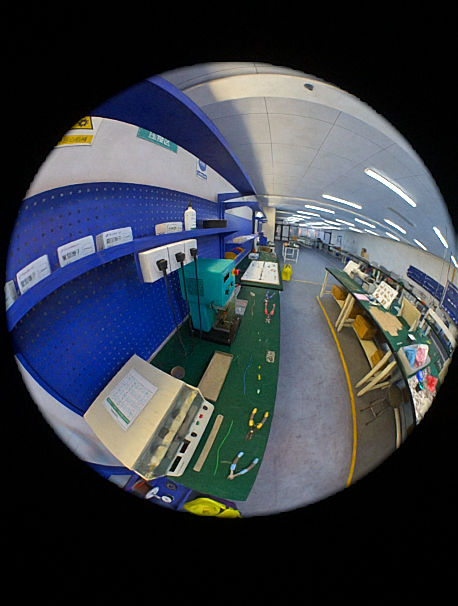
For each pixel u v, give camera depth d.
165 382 0.334
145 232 0.511
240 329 0.960
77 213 0.167
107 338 0.362
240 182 0.817
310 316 2.292
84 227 0.216
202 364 0.682
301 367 1.362
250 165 1.606
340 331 1.831
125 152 0.226
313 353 1.530
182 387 0.338
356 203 1.970
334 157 0.745
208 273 0.621
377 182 0.670
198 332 0.854
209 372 0.634
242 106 0.312
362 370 1.040
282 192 3.066
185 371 0.627
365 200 1.519
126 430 0.135
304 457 0.357
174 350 0.754
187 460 0.172
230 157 0.427
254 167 1.675
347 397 0.804
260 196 3.699
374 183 0.749
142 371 0.350
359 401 0.676
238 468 0.171
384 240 4.273
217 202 1.277
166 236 0.384
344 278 2.066
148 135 0.255
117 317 0.422
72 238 0.181
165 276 0.350
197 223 1.012
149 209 0.489
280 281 1.772
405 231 1.414
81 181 0.127
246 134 0.754
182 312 0.935
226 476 0.130
